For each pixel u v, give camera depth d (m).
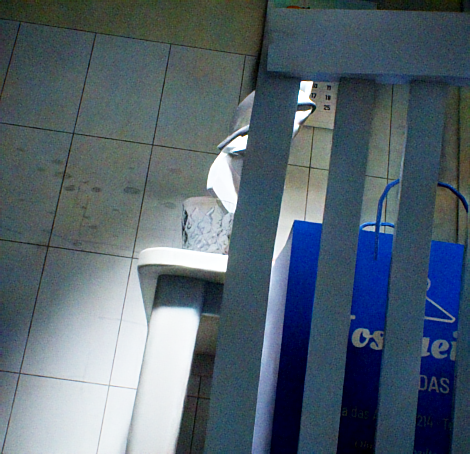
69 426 1.550
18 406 1.556
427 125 0.634
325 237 0.624
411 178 0.629
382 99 1.876
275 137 0.640
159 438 0.885
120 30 1.887
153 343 0.926
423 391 0.663
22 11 1.884
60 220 1.702
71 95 1.814
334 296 0.616
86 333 1.619
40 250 1.675
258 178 0.635
